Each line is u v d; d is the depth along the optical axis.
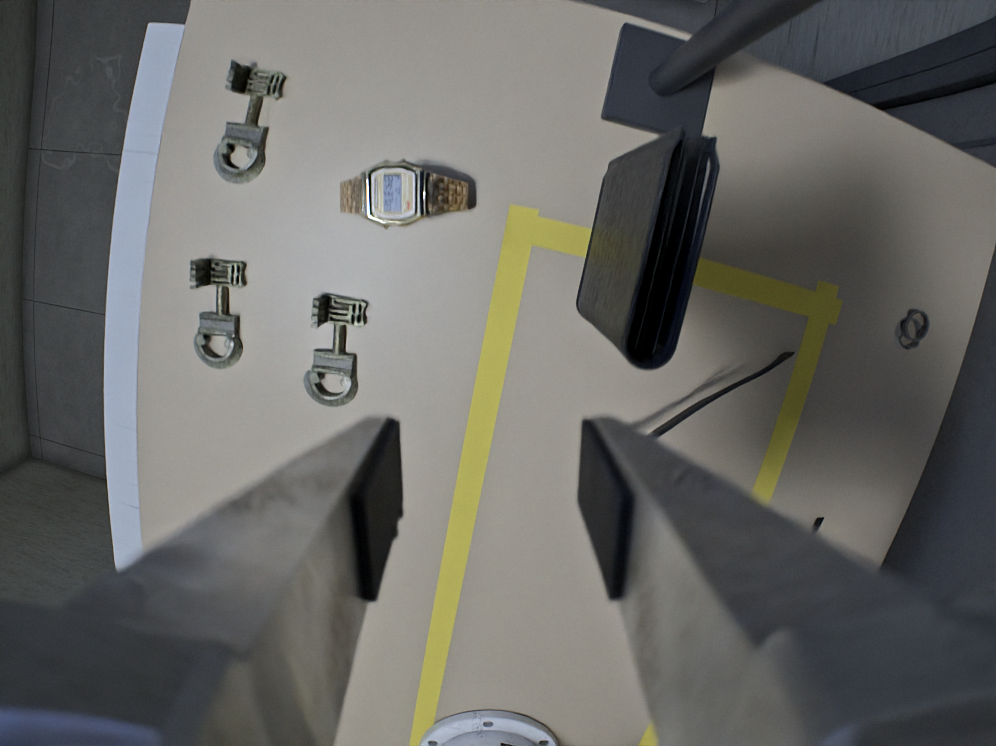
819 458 0.375
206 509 0.370
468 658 0.408
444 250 0.332
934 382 0.365
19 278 1.174
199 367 0.344
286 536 0.055
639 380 0.356
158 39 0.292
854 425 0.370
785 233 0.335
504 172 0.321
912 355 0.358
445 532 0.378
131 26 1.049
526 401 0.357
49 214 1.150
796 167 0.324
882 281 0.344
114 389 0.349
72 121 1.096
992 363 0.416
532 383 0.354
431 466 0.366
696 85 0.300
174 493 0.366
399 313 0.340
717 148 0.321
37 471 1.252
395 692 0.416
